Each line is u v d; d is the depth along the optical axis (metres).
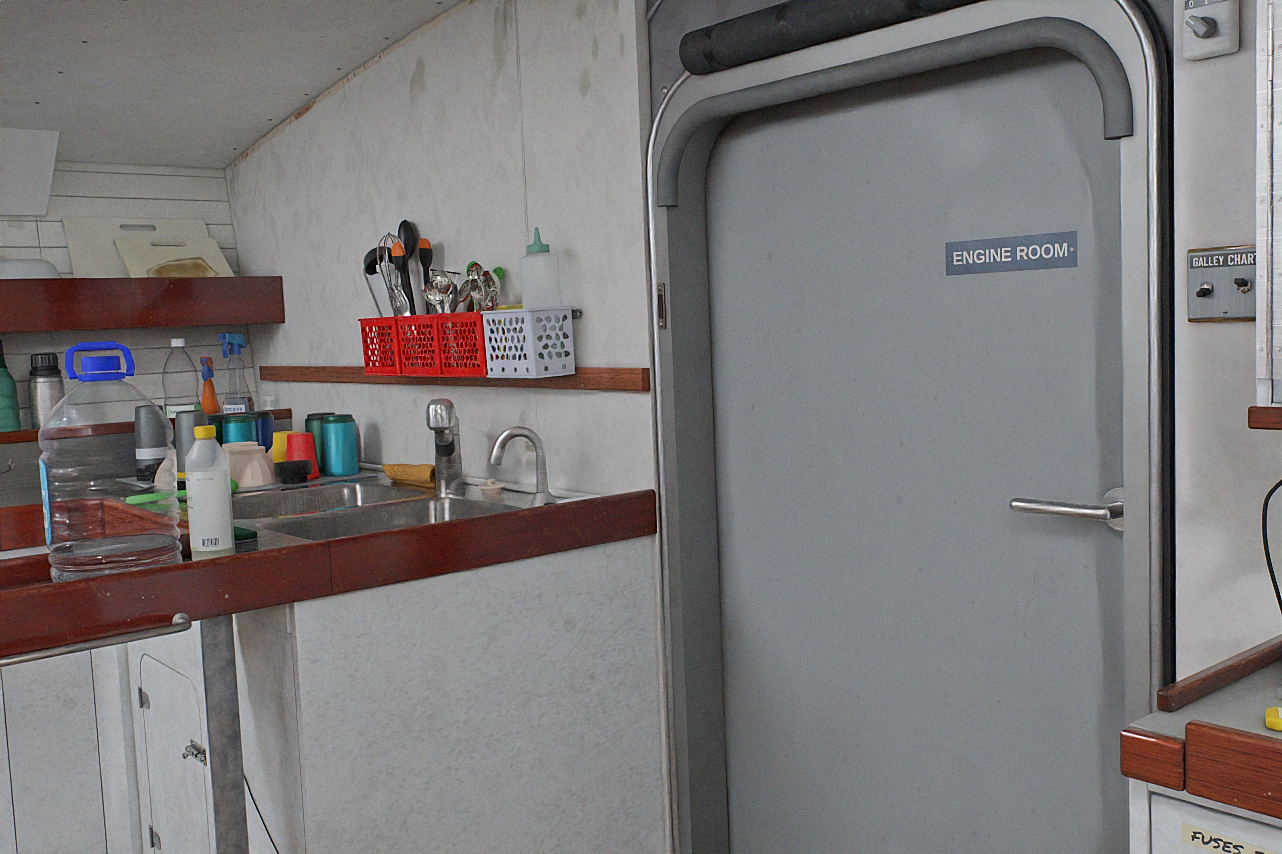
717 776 2.325
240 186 3.645
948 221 1.845
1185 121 1.452
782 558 2.178
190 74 2.921
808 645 2.147
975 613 1.869
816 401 2.083
